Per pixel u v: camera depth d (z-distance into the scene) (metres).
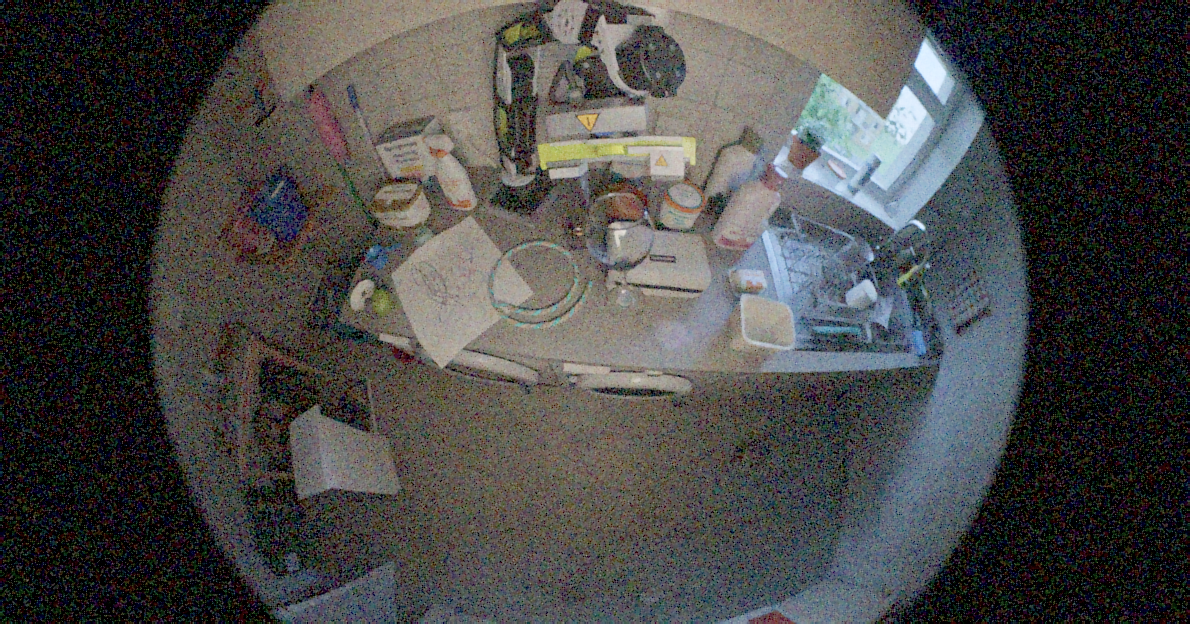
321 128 0.456
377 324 0.566
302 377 1.262
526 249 0.667
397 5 0.138
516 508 1.129
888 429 0.883
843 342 0.593
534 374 0.921
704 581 0.927
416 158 0.618
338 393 1.268
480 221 0.702
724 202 0.724
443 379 1.386
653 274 0.551
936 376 0.574
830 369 0.561
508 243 0.673
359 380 1.272
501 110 0.425
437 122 0.595
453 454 1.221
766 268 0.682
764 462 1.238
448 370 1.048
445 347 0.560
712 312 0.617
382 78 0.440
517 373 0.843
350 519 0.915
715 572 0.950
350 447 0.849
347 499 0.741
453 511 1.082
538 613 0.830
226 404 0.430
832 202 0.703
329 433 0.755
